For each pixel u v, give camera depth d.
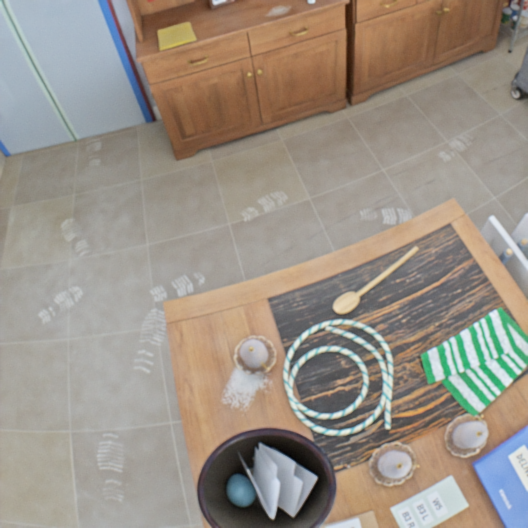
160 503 0.759
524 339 0.585
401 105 2.325
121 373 1.271
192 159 2.322
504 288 0.725
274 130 2.397
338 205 1.844
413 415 0.540
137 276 1.698
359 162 2.043
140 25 2.089
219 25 2.021
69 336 1.437
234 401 0.672
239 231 1.838
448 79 2.405
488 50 2.511
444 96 2.289
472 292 0.751
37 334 1.446
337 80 2.280
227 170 2.200
